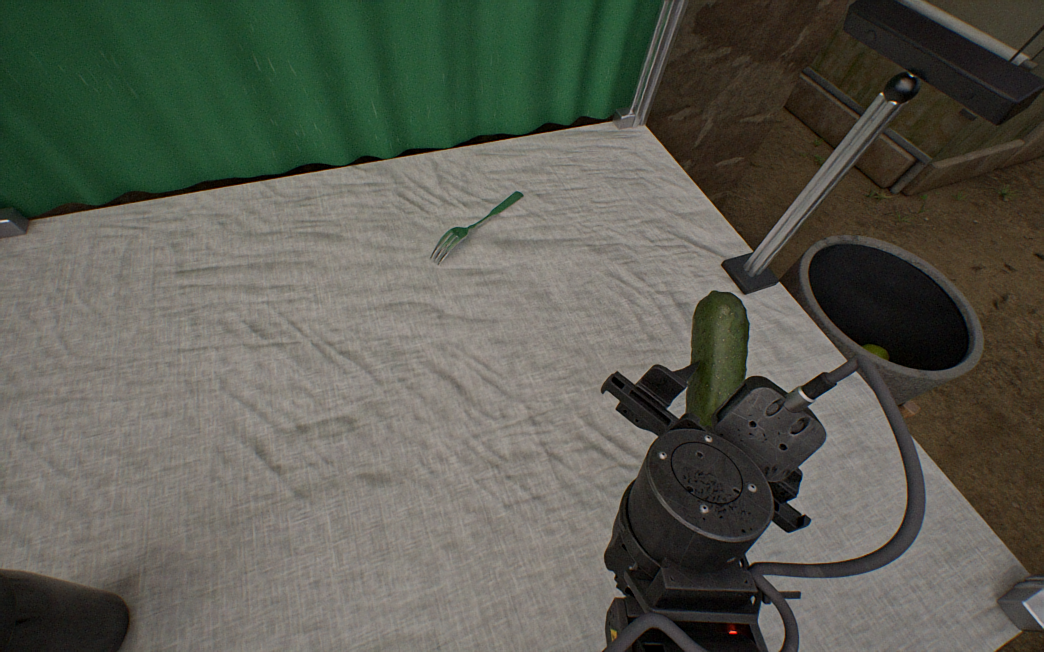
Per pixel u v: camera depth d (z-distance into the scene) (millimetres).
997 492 1294
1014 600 422
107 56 508
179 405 480
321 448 467
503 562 422
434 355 537
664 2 674
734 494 212
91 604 335
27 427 455
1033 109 1856
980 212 2012
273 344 528
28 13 451
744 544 198
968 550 462
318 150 691
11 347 500
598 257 647
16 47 476
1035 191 2141
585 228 677
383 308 569
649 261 650
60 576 389
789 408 244
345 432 478
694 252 668
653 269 642
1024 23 1506
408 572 411
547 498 457
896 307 1151
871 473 500
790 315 616
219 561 404
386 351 535
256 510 430
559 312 587
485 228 661
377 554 417
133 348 511
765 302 625
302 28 545
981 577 449
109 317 531
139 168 611
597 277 626
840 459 506
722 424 260
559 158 766
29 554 396
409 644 382
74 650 313
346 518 432
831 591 431
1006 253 1875
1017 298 1738
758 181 2013
